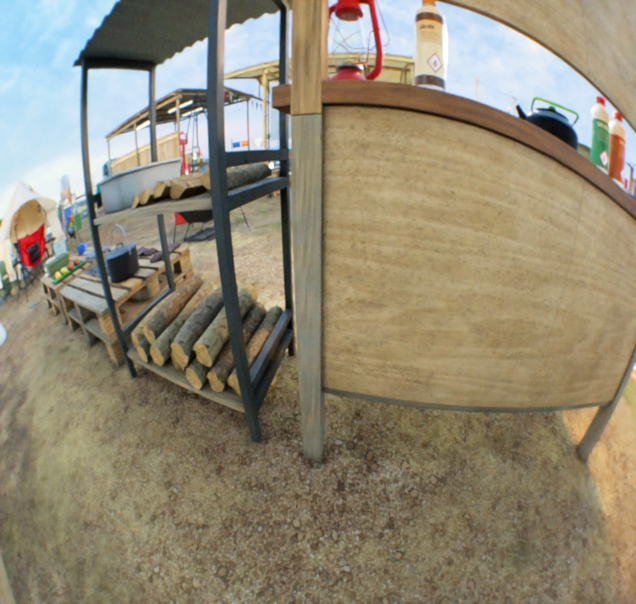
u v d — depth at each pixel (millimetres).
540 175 311
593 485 386
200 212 2505
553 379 447
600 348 362
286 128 793
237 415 875
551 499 459
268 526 567
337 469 723
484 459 679
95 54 419
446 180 381
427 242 432
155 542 444
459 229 405
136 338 884
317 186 432
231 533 533
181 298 995
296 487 671
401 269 464
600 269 305
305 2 301
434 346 506
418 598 391
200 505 580
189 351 775
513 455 655
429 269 449
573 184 283
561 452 577
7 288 1640
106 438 654
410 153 381
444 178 380
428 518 565
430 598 383
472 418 831
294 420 875
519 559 368
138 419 774
